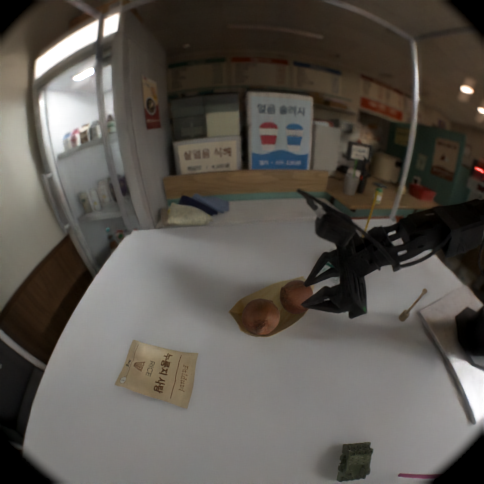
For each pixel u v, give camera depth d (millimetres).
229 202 983
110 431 126
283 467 107
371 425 132
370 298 369
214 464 115
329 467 91
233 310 348
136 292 416
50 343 456
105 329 308
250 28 1193
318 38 1242
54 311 551
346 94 2234
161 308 379
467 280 659
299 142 957
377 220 723
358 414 158
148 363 244
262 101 819
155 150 813
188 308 383
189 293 422
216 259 534
